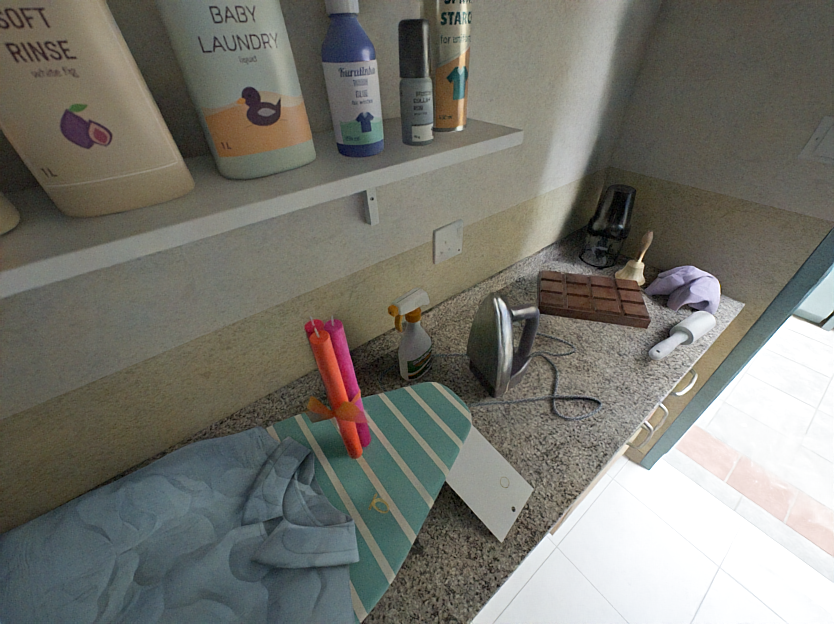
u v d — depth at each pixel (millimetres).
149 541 415
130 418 536
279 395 688
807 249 817
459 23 404
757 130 799
